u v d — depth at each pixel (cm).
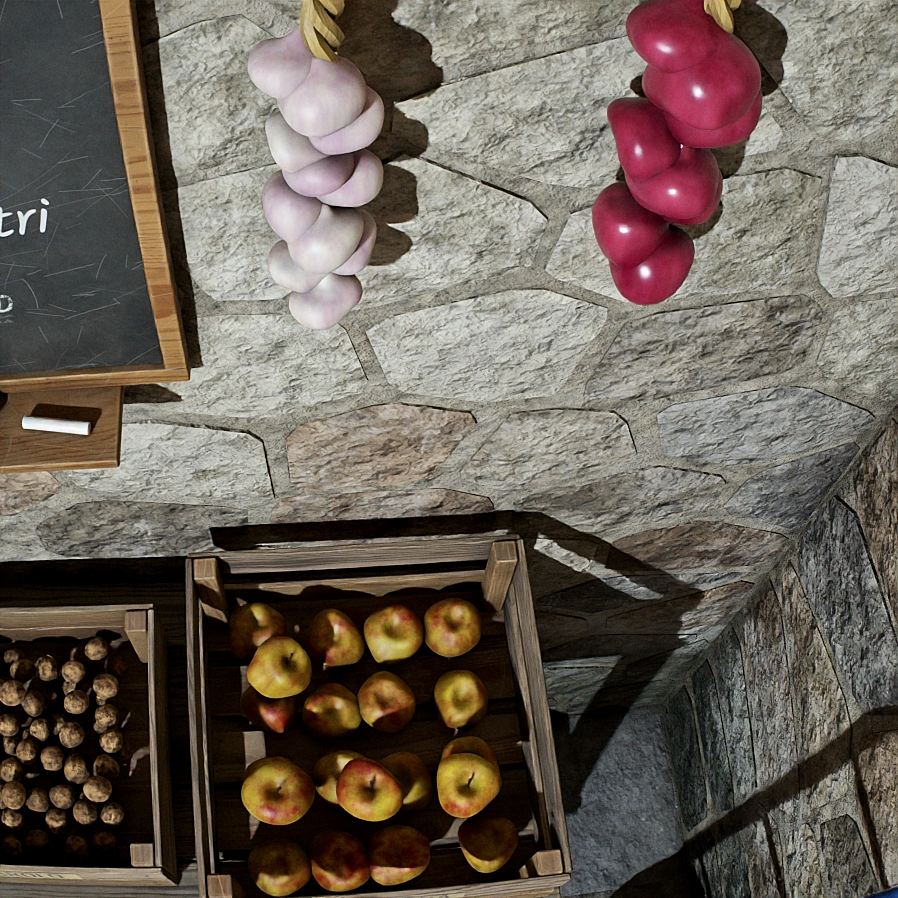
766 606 148.8
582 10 62.7
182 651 121.6
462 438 106.5
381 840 105.9
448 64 66.4
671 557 138.6
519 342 93.8
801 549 136.6
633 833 186.5
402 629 119.1
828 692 128.8
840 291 91.4
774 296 92.0
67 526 113.4
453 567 130.3
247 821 111.3
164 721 111.7
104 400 87.8
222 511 114.5
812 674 133.8
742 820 158.5
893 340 99.5
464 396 100.2
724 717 165.7
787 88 69.8
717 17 54.9
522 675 117.4
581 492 119.0
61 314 80.4
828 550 128.5
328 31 53.9
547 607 148.9
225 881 94.5
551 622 153.0
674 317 93.0
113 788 111.4
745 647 157.3
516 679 119.8
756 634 152.8
